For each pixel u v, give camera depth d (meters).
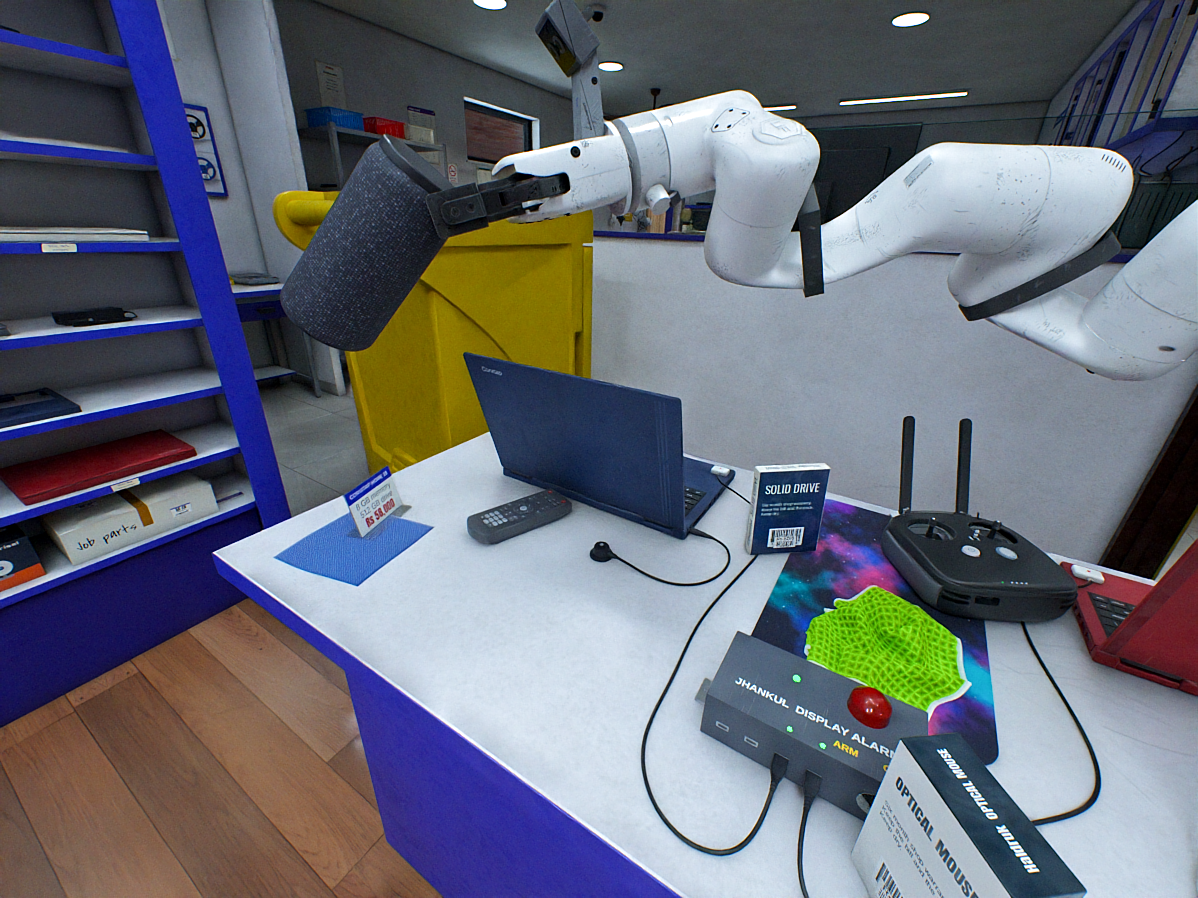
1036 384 1.493
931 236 0.411
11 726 1.258
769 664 0.468
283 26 3.322
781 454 1.990
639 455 0.676
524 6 3.396
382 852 1.038
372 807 1.116
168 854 1.021
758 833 0.383
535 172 0.377
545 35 0.390
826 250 0.472
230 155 3.250
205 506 1.530
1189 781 0.433
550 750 0.438
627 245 2.044
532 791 0.407
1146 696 0.513
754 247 0.435
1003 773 0.433
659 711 0.477
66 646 1.324
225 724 1.284
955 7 3.164
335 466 2.625
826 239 0.478
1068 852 0.379
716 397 2.057
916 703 0.486
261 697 1.359
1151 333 0.399
